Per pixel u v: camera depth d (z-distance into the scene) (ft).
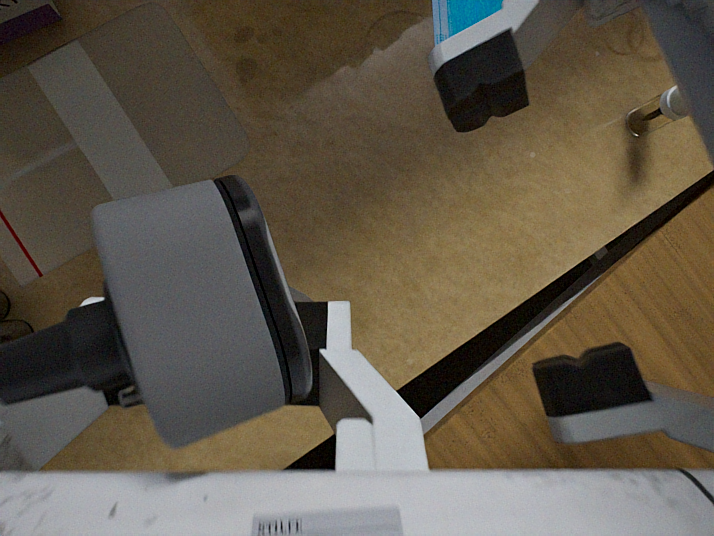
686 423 0.241
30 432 0.262
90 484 0.179
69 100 1.105
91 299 0.314
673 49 0.315
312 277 1.166
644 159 1.298
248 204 0.170
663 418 0.246
